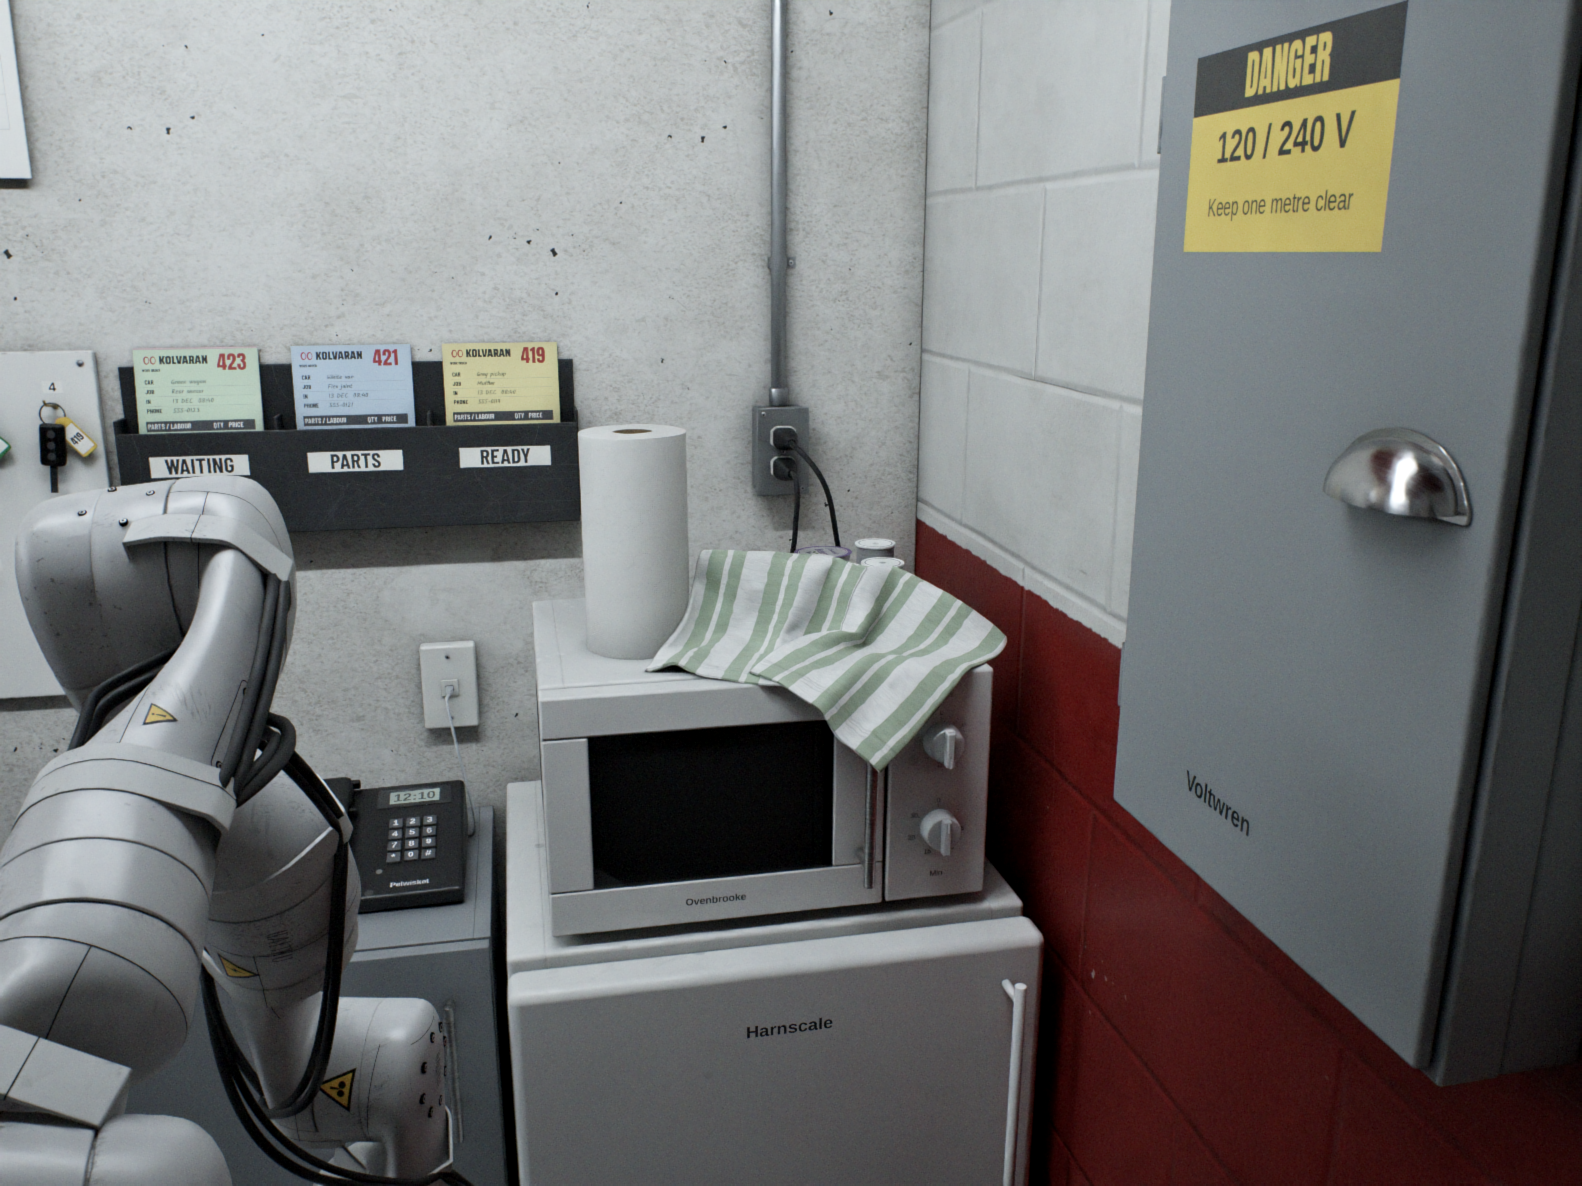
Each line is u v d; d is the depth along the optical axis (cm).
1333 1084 87.9
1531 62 53.9
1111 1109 123.3
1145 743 91.8
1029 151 130.7
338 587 160.2
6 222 141.9
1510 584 58.4
